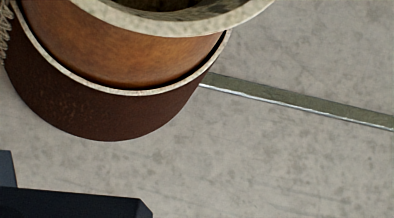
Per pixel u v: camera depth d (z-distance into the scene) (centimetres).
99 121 39.7
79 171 41.8
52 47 36.1
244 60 45.3
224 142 43.8
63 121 40.7
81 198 10.2
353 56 46.8
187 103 44.0
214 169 43.3
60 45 35.6
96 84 36.6
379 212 44.6
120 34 33.8
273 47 45.9
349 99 46.0
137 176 42.4
